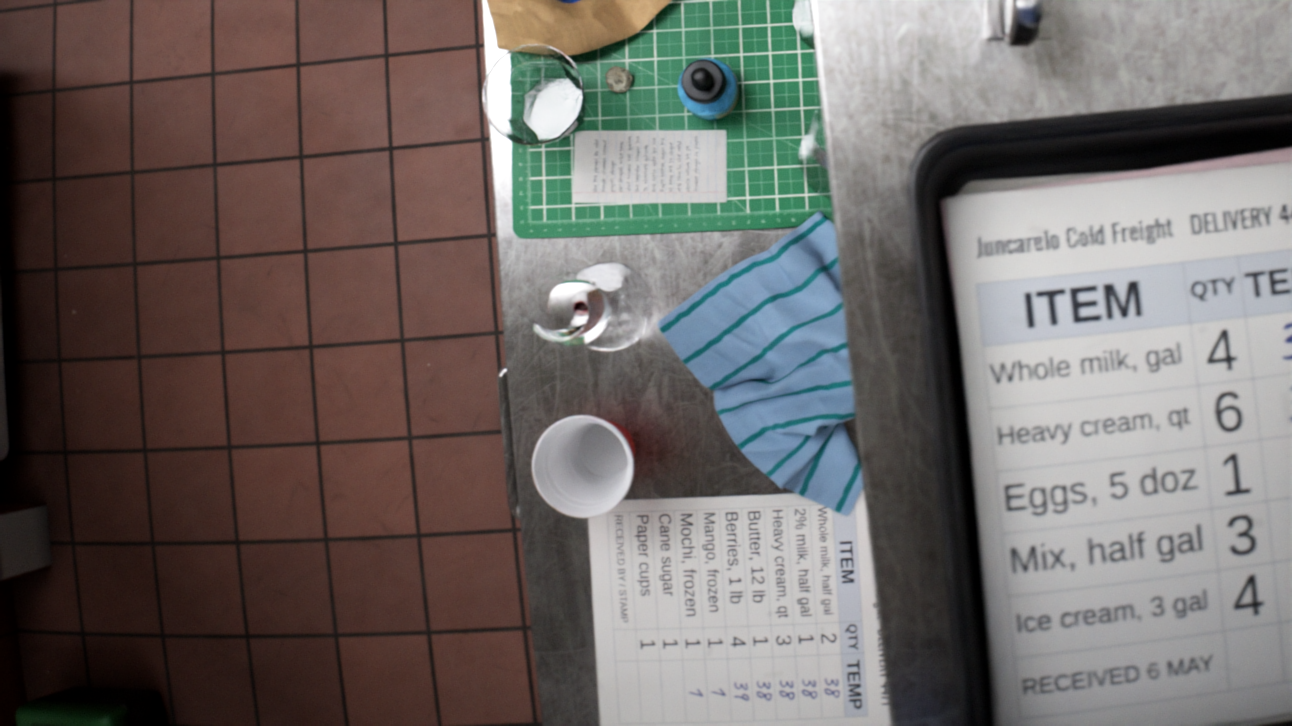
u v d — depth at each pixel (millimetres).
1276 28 673
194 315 2007
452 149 2064
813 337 1090
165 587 1910
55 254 2028
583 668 1064
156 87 2089
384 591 1914
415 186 2052
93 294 2014
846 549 1086
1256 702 589
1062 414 621
